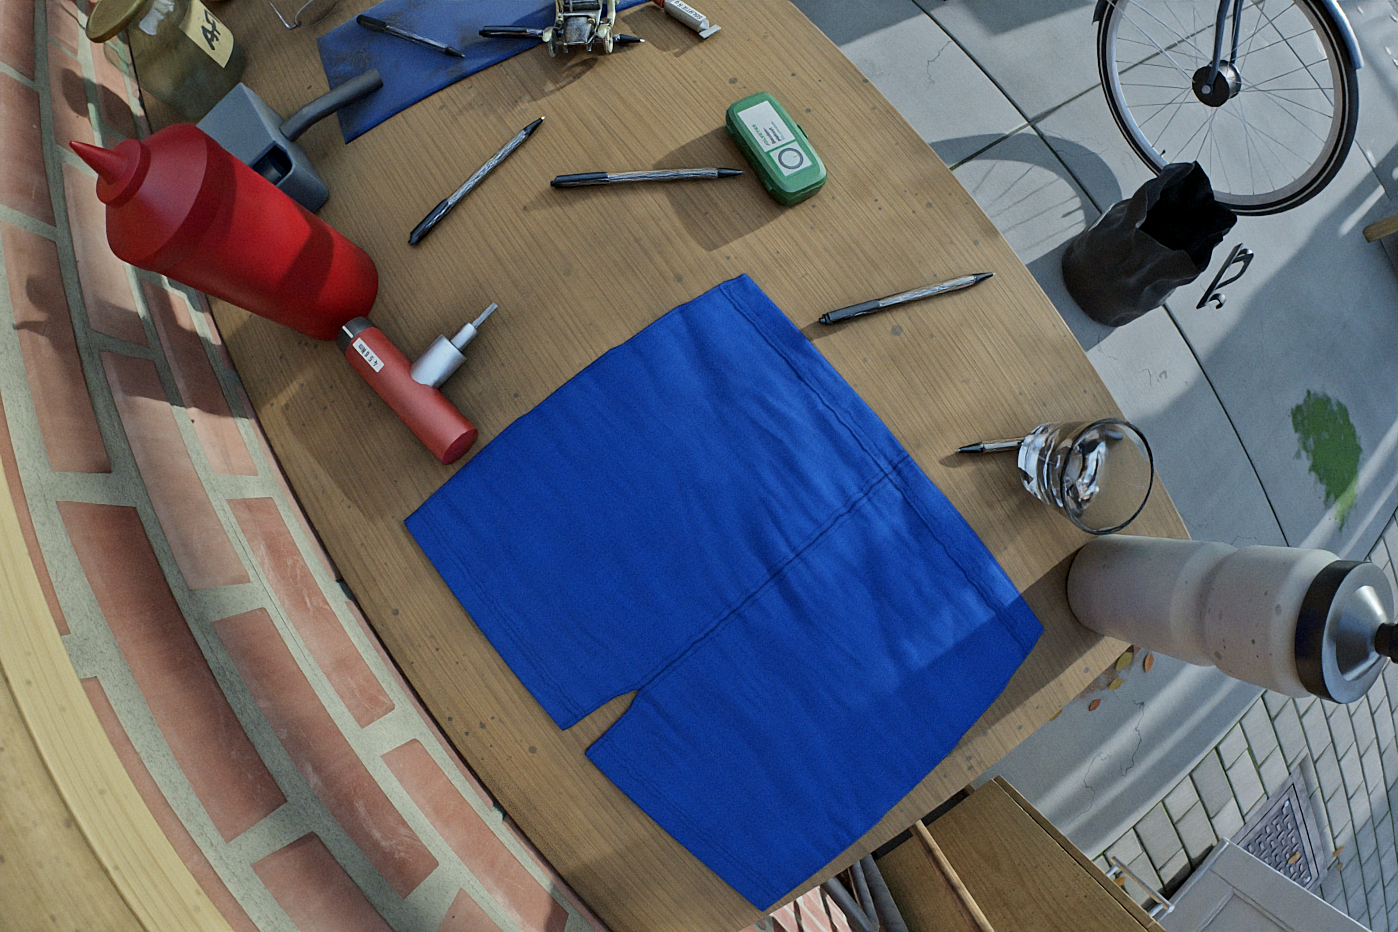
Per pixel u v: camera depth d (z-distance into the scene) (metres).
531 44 0.401
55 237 0.245
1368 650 0.164
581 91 0.401
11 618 0.129
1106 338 1.307
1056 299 1.310
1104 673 1.277
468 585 0.385
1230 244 1.319
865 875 1.049
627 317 0.395
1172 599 0.274
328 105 0.371
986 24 1.340
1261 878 1.038
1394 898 1.236
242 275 0.269
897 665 0.384
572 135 0.400
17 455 0.177
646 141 0.399
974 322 0.395
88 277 0.268
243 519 0.326
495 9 0.402
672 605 0.385
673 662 0.384
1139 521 0.390
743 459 0.389
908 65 1.333
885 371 0.394
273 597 0.315
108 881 0.115
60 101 0.276
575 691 0.383
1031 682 0.386
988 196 1.319
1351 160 1.340
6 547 0.138
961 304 0.396
